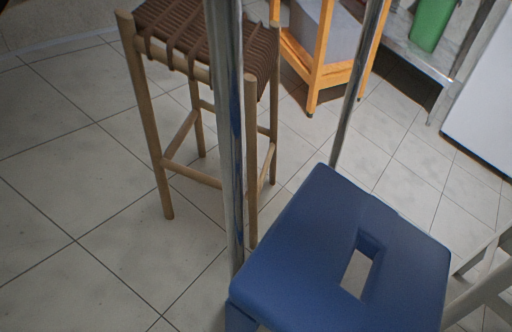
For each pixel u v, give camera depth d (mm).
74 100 917
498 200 1394
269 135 851
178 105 1054
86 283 665
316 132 1234
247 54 564
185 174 683
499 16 1488
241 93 300
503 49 1202
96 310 644
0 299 605
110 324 638
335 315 281
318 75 1136
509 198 1431
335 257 317
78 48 1033
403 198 1186
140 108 582
